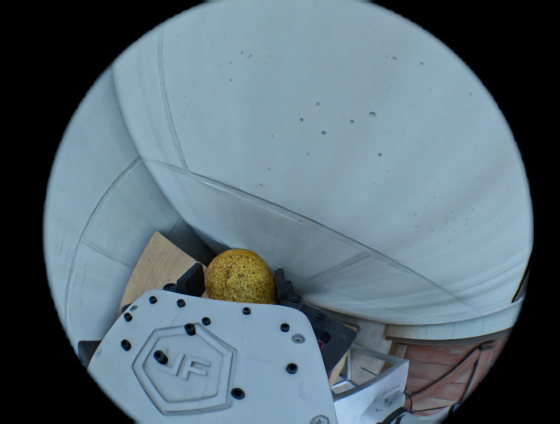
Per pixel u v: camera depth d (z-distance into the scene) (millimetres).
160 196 239
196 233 435
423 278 122
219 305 56
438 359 256
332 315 903
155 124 74
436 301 162
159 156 123
